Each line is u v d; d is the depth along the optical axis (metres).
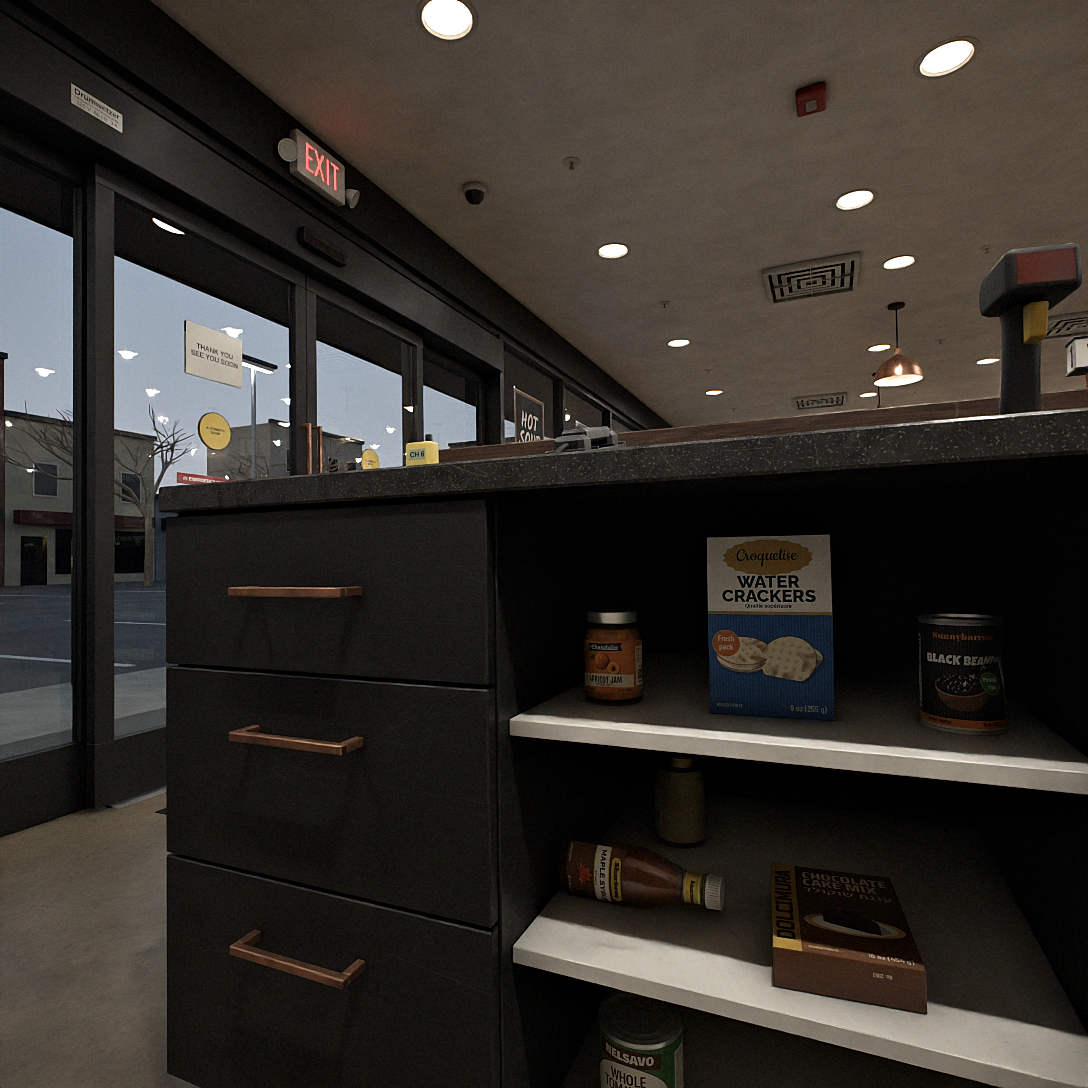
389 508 0.752
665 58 2.614
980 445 0.518
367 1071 0.753
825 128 3.056
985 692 0.644
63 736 3.076
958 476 0.622
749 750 0.632
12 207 3.342
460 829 0.709
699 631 1.209
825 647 0.708
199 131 2.529
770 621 0.725
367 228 3.385
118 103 2.167
